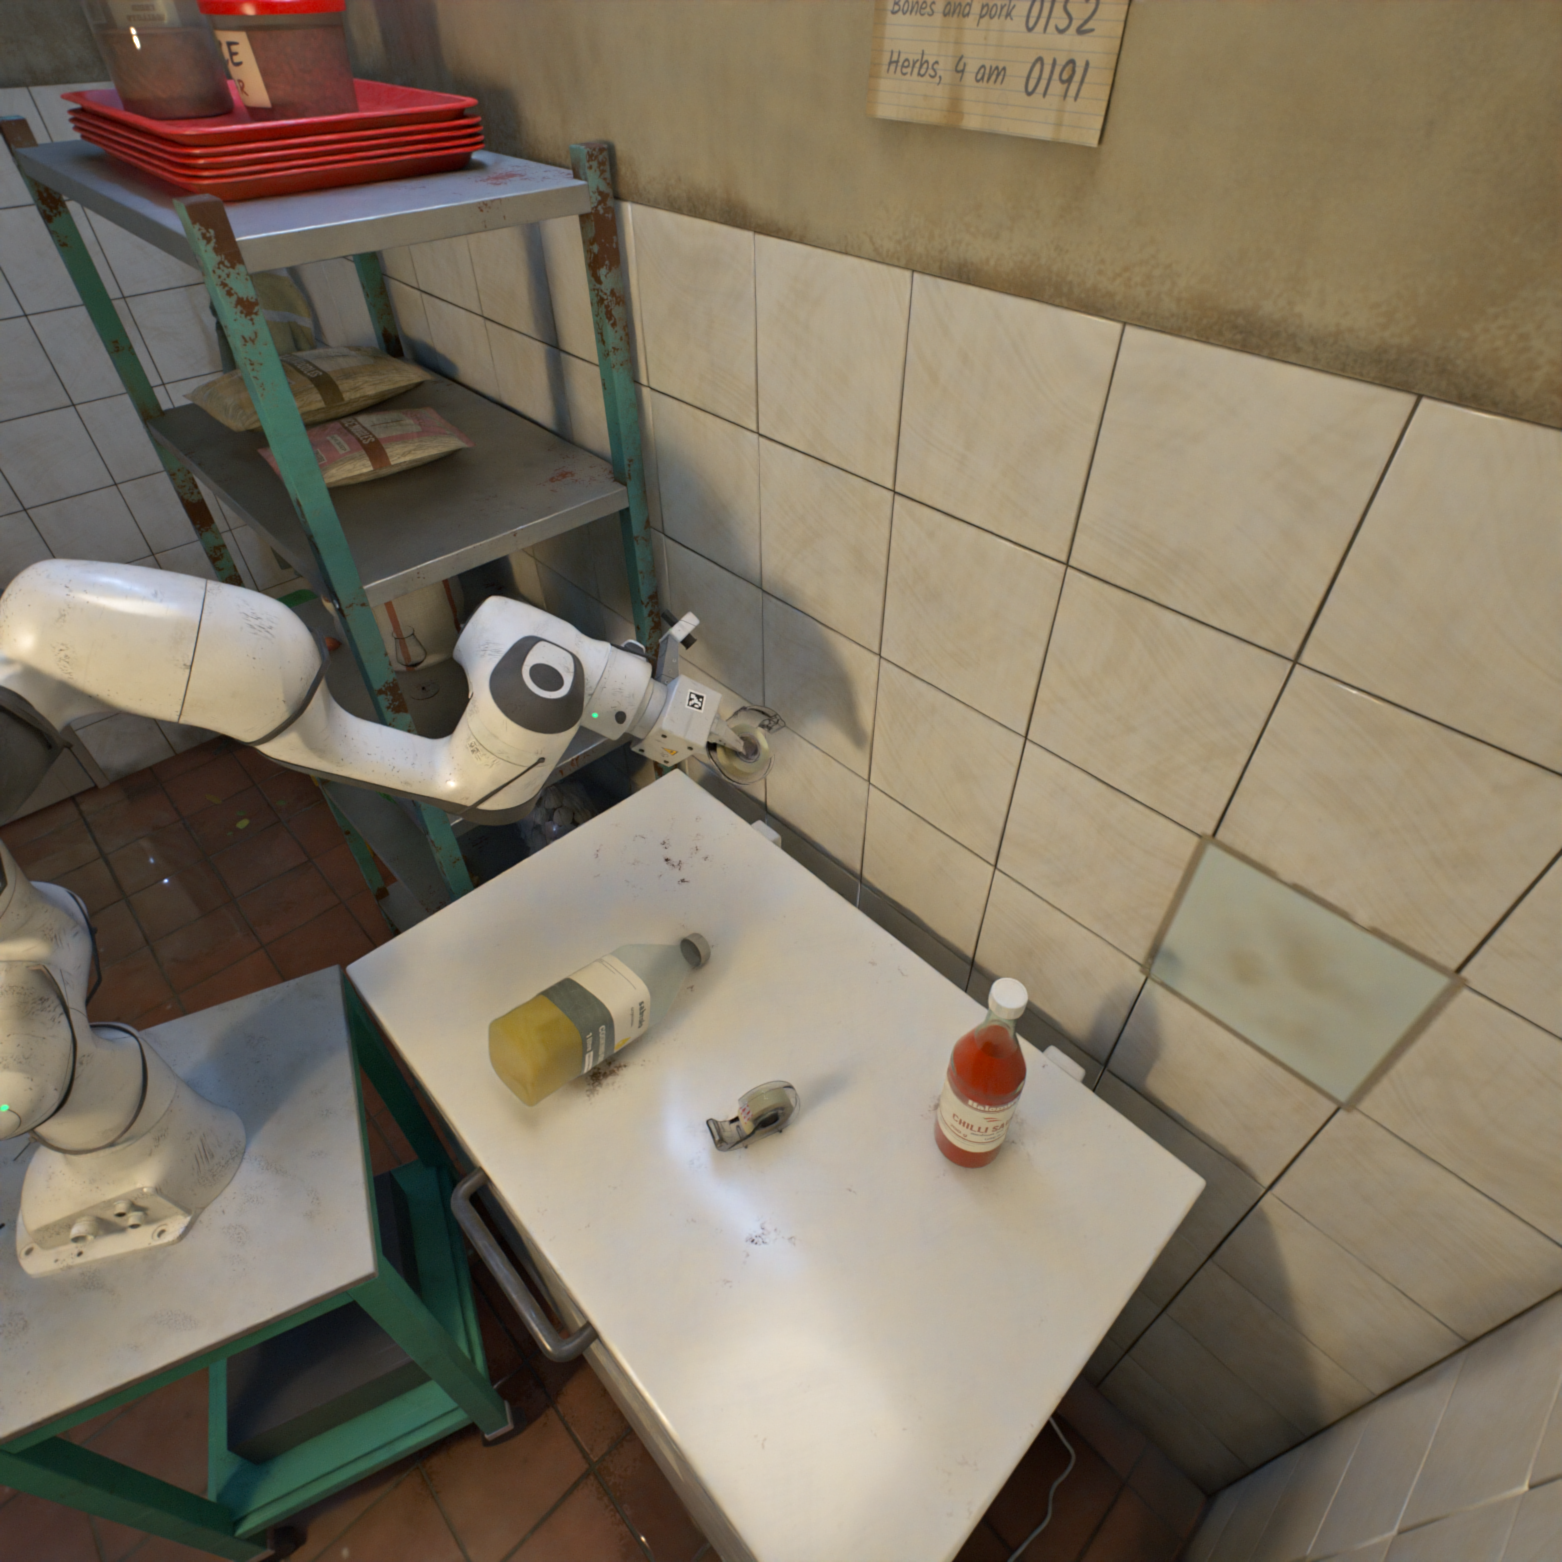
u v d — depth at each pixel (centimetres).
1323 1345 102.1
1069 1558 134.6
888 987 108.4
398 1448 128.0
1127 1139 94.4
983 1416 76.6
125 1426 147.0
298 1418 121.9
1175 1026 95.1
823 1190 90.6
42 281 199.1
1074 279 65.7
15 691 59.2
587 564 144.6
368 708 143.2
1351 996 77.2
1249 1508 116.9
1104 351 66.7
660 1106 97.3
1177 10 53.7
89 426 217.3
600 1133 95.1
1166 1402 135.0
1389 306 52.9
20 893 73.4
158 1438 145.8
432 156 95.0
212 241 74.5
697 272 94.3
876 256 77.2
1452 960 69.1
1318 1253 95.5
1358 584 61.4
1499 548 54.6
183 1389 150.8
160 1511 106.9
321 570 96.3
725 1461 74.4
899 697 102.9
